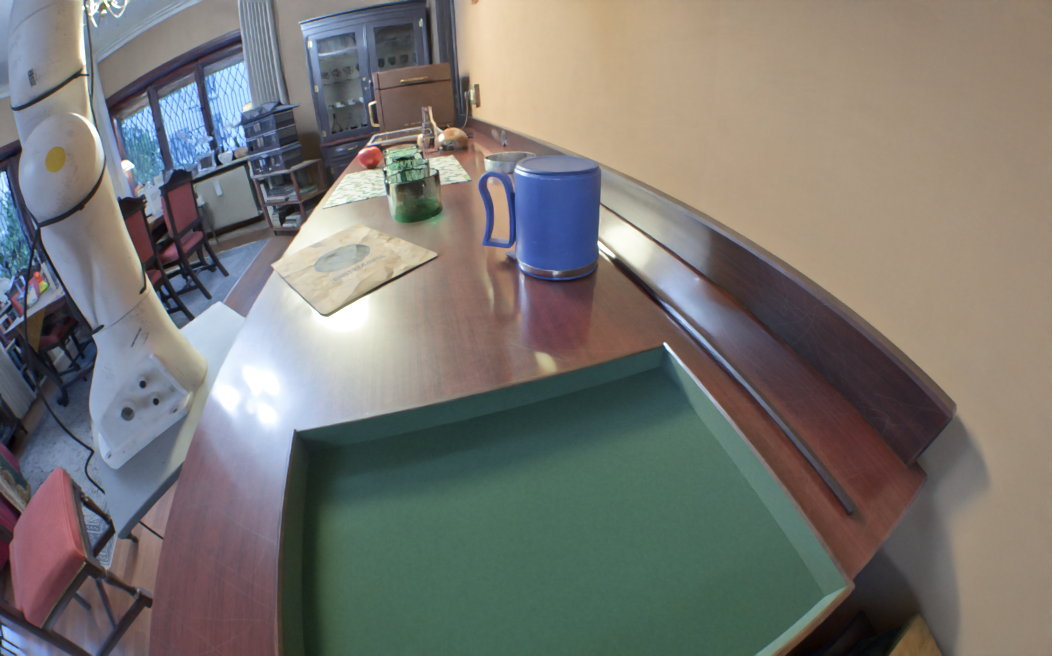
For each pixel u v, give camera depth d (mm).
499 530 149
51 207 118
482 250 393
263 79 2484
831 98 168
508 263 366
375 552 138
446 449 186
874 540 112
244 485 163
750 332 262
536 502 160
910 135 119
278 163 2587
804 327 225
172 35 1742
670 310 283
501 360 250
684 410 199
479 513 156
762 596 108
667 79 337
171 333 325
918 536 131
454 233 438
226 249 3053
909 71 99
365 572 129
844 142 173
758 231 285
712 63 267
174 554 117
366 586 124
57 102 104
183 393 324
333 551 136
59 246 150
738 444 163
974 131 71
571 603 120
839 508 134
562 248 314
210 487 158
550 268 325
